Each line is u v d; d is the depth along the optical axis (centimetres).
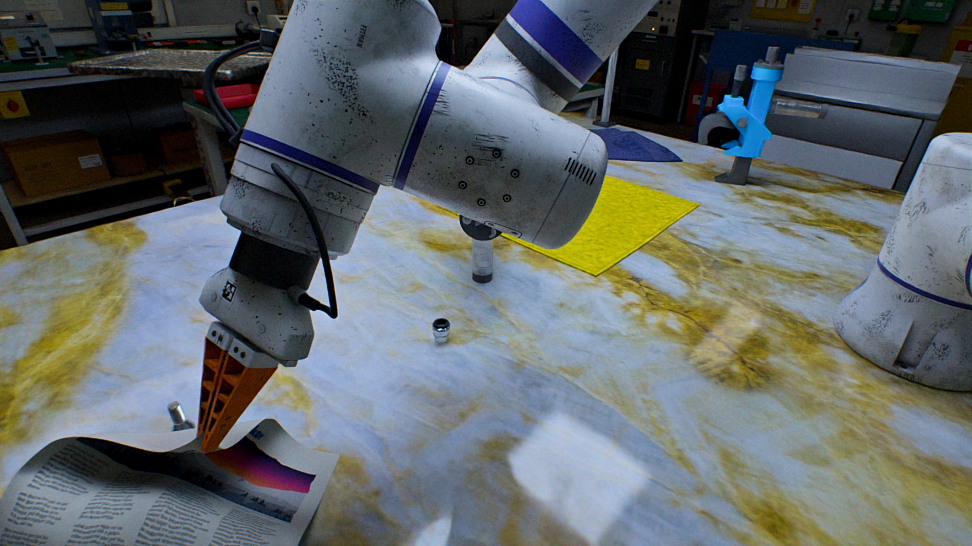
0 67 225.4
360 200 35.4
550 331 69.9
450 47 427.2
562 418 56.0
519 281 81.2
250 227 32.5
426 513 45.4
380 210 103.6
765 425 56.1
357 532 43.6
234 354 35.5
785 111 114.9
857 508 47.2
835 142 202.8
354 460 50.1
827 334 71.6
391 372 61.5
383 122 32.9
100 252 84.3
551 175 35.1
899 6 412.4
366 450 51.2
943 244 56.9
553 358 64.9
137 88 316.9
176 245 87.4
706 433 54.8
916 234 60.6
